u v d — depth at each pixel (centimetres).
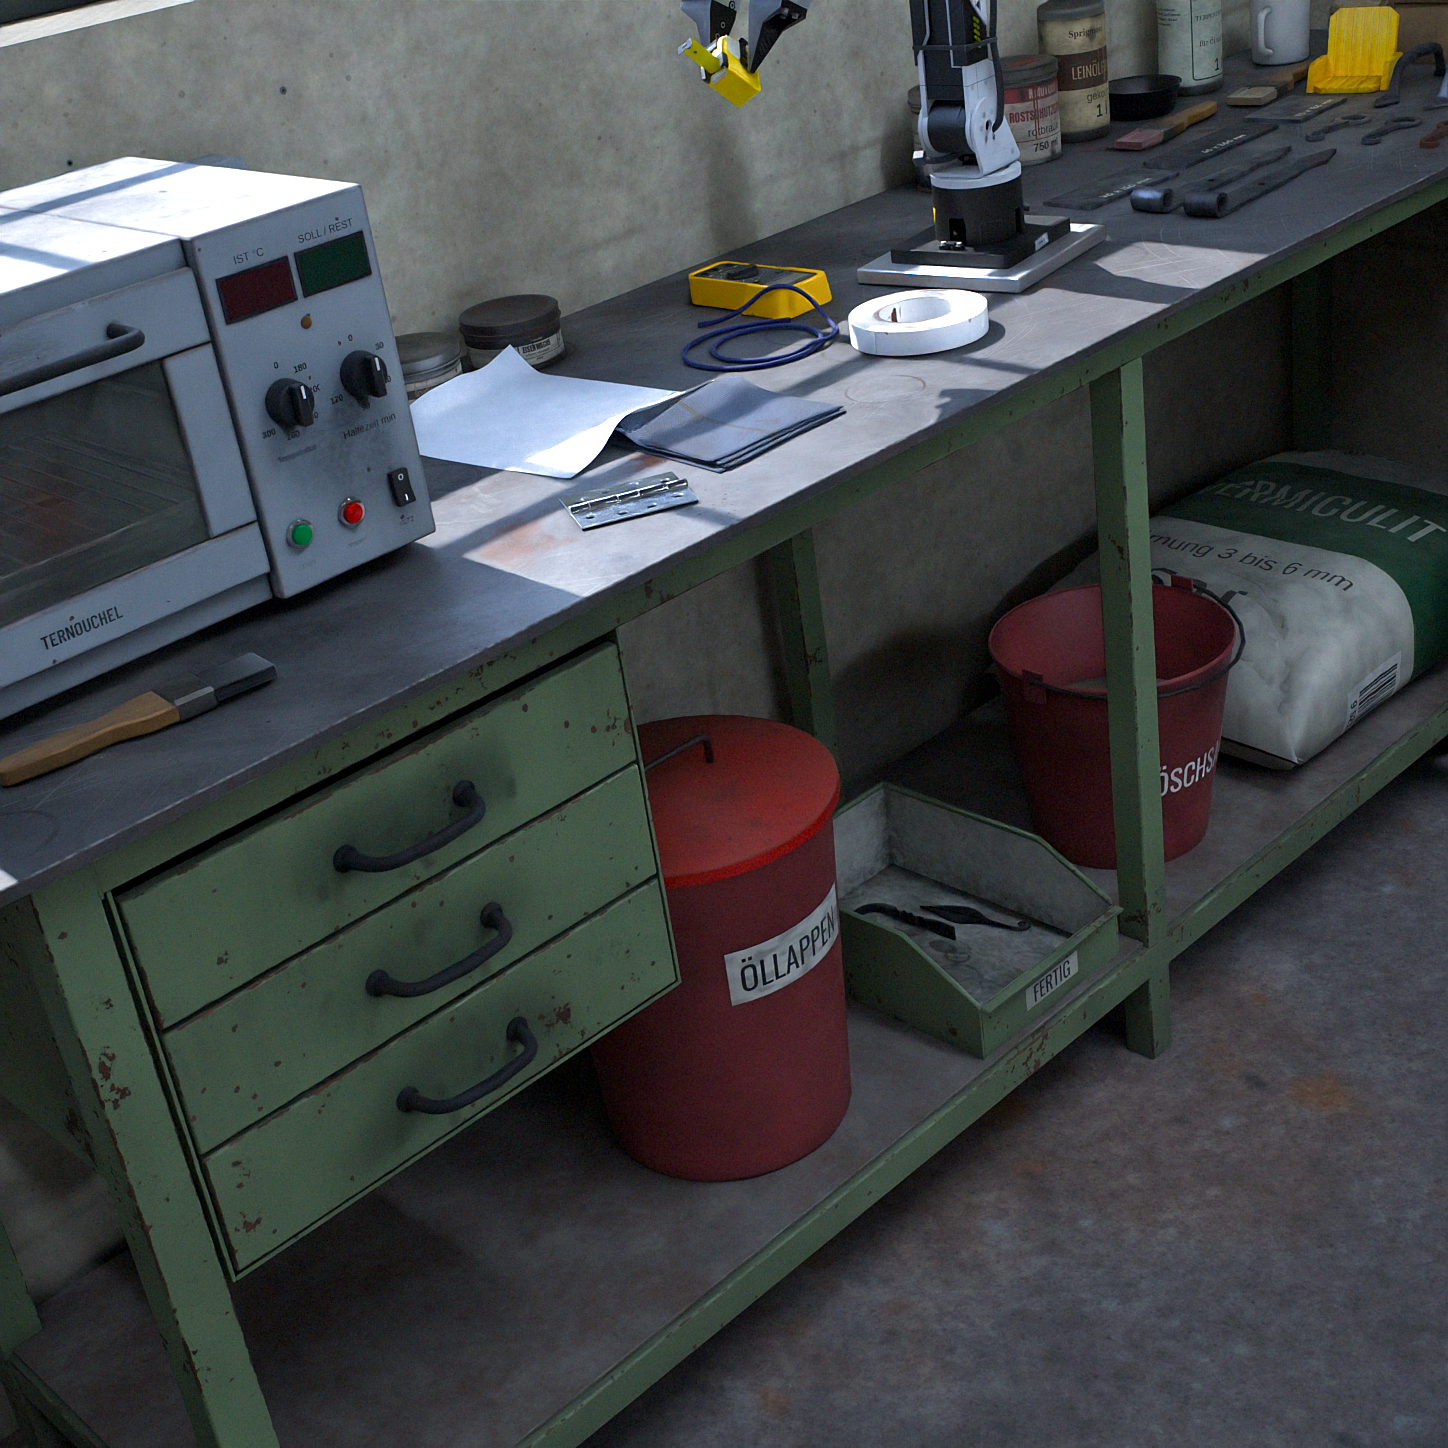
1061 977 223.1
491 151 212.6
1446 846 269.5
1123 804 224.5
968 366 189.6
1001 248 211.5
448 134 208.4
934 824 243.9
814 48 241.0
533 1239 201.2
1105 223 226.4
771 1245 196.7
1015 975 228.5
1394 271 315.5
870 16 246.1
